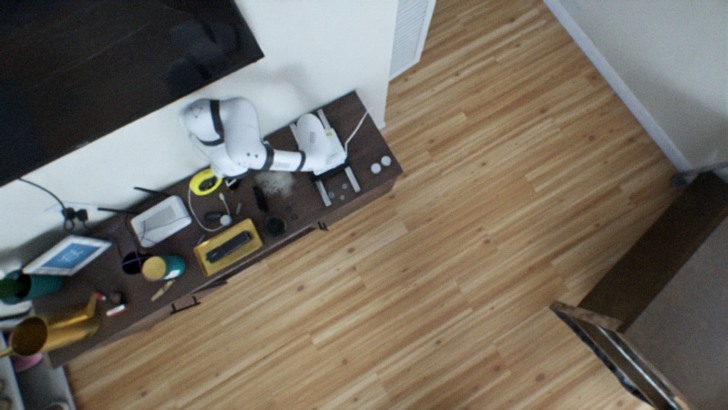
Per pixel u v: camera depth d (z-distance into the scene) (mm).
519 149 1630
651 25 1394
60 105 497
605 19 1560
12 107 460
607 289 1329
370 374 1410
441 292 1483
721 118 1332
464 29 1781
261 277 1499
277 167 674
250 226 996
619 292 1326
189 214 1010
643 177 1597
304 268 1507
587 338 1412
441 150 1630
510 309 1466
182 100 712
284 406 1384
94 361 1424
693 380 1003
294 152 693
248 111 628
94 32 426
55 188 755
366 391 1396
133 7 423
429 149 1631
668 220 1390
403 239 1535
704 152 1456
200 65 573
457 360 1421
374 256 1518
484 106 1681
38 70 432
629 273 1343
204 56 559
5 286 831
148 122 719
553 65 1732
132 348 1435
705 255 1084
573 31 1740
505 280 1494
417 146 1635
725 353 1019
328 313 1464
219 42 549
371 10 775
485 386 1399
